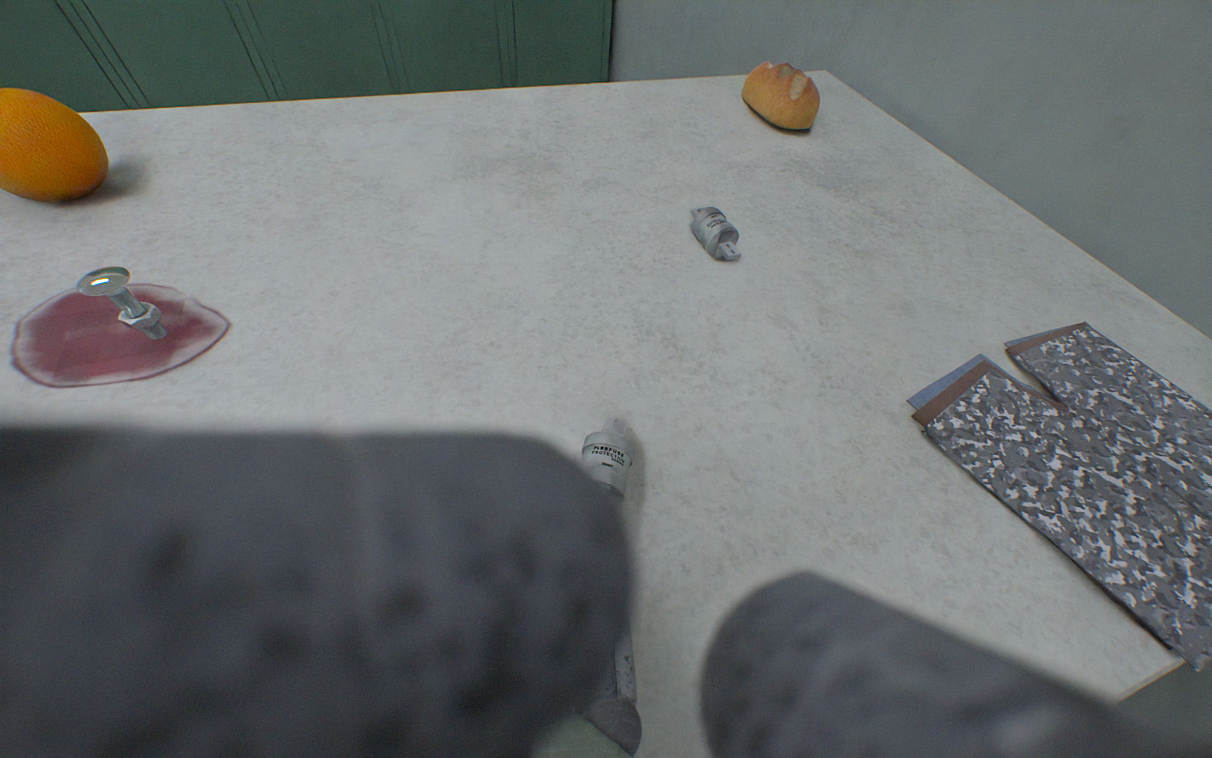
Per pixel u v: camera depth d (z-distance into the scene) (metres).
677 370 0.323
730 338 0.346
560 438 0.284
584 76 1.430
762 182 0.483
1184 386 0.353
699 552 0.249
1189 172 0.394
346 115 0.498
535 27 1.292
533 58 1.348
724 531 0.257
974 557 0.260
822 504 0.271
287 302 0.332
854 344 0.352
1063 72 0.456
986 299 0.397
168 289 0.331
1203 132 0.382
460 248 0.382
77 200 0.380
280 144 0.454
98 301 0.318
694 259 0.398
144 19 1.039
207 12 1.063
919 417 0.309
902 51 0.598
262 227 0.378
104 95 1.111
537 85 1.405
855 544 0.259
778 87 0.532
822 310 0.372
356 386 0.295
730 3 0.882
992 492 0.285
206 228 0.372
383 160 0.451
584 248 0.395
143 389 0.281
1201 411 0.327
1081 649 0.235
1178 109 0.392
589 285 0.368
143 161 0.419
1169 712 0.489
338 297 0.339
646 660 0.217
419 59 1.261
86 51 1.047
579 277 0.373
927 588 0.247
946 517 0.273
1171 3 0.383
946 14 0.541
